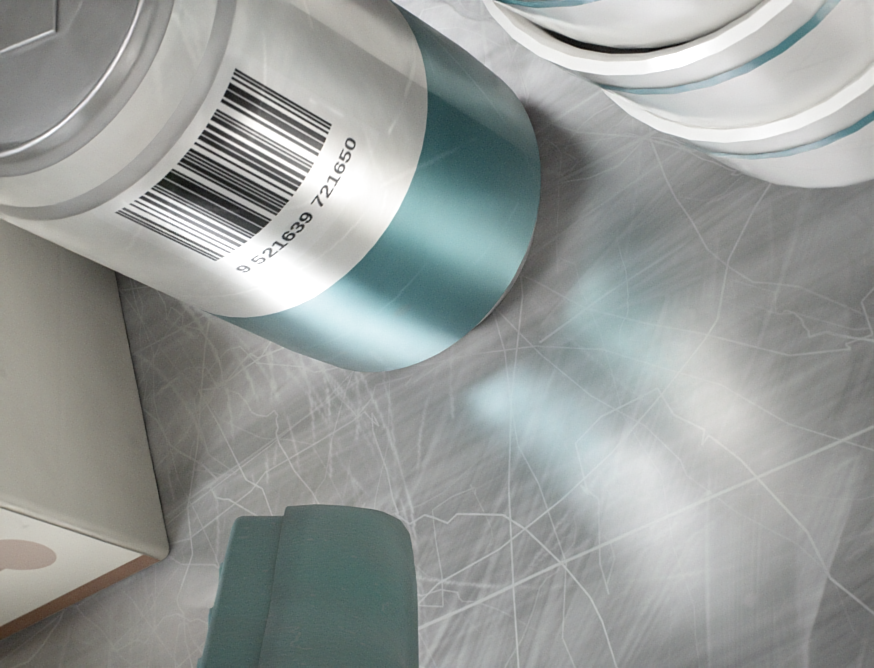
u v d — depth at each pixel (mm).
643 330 467
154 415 527
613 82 383
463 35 510
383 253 444
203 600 507
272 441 508
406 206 442
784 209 458
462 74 460
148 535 510
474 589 472
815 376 445
